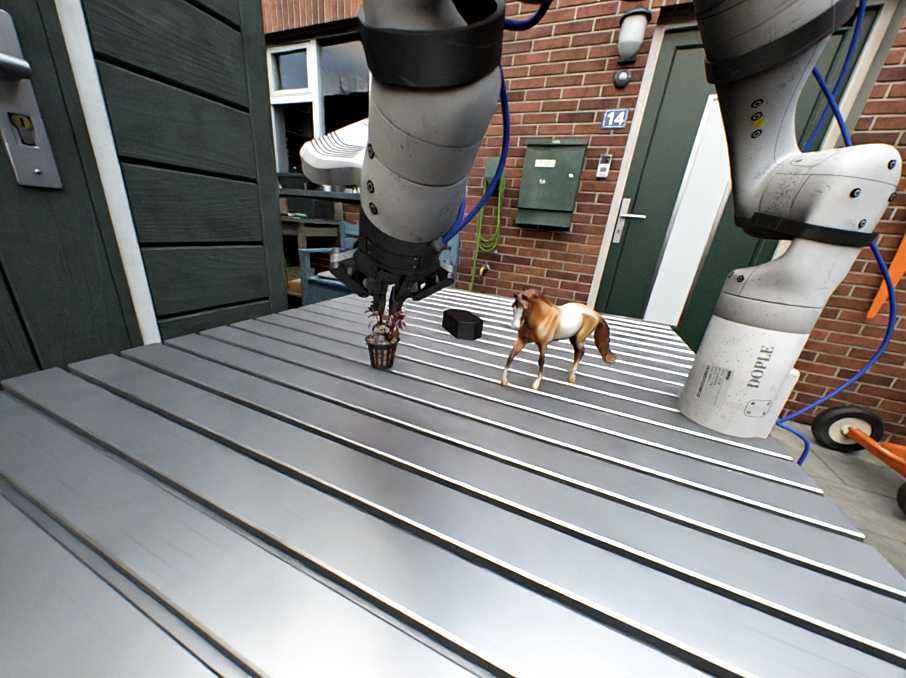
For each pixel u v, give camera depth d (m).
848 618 0.211
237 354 0.499
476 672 0.178
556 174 1.922
